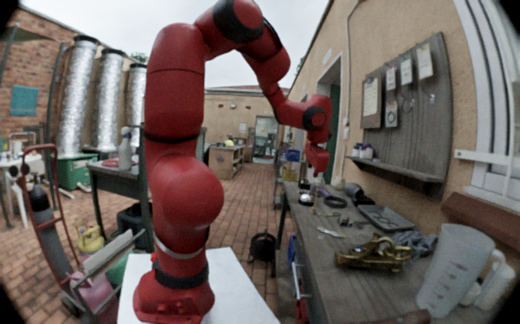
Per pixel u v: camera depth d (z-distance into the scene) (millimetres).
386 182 755
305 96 3281
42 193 470
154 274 283
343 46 1336
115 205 2014
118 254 655
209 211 224
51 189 1286
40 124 1695
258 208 2768
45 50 1368
